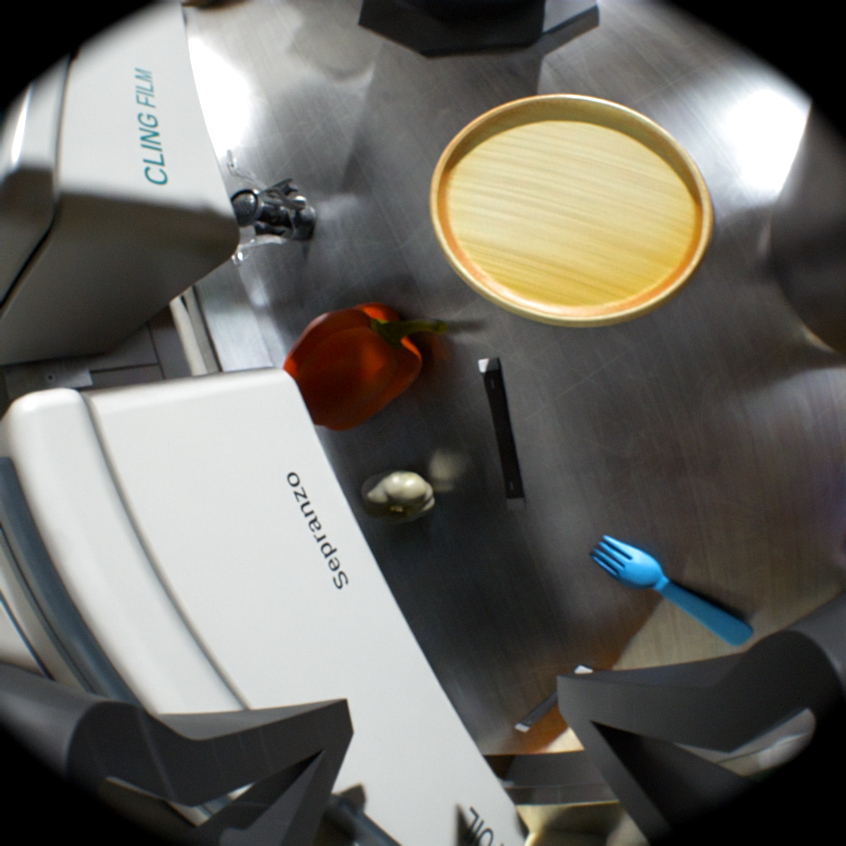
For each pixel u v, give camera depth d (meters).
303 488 0.182
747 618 0.270
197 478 0.141
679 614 0.292
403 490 0.317
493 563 0.342
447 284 0.316
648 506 0.291
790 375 0.237
